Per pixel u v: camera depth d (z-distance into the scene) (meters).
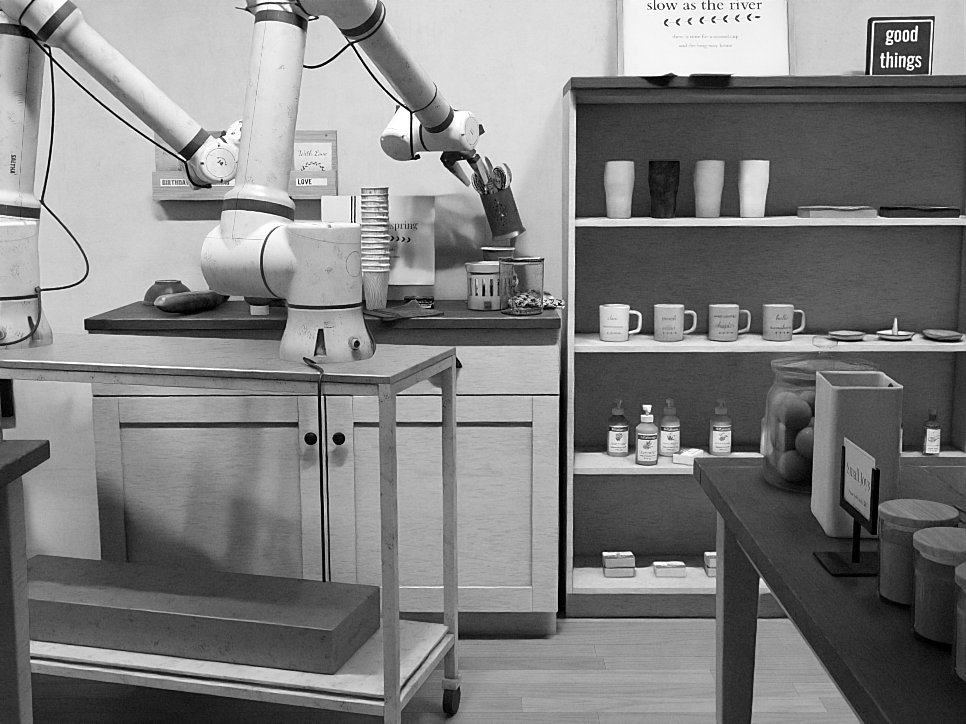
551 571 3.169
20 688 2.047
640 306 3.503
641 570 3.477
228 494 3.152
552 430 3.111
